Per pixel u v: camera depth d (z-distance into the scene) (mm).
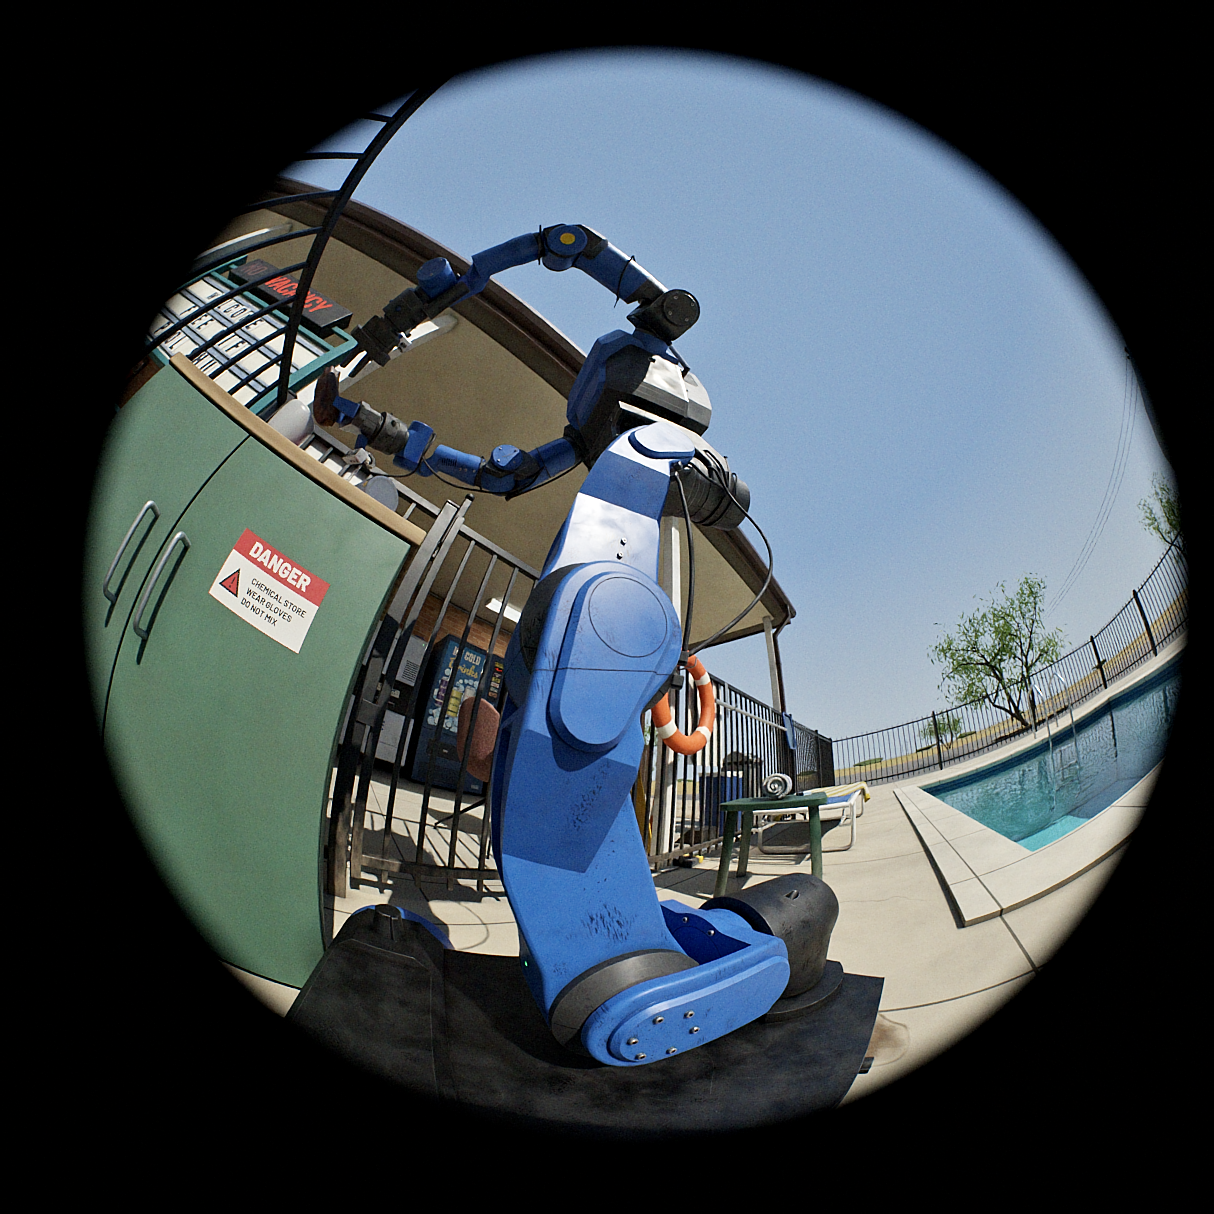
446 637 3441
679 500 505
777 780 1001
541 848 159
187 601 96
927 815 1138
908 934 225
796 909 204
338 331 723
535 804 163
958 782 2162
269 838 102
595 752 180
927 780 2852
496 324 1357
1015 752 1640
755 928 191
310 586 255
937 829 813
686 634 292
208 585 127
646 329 539
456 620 4317
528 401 1842
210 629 124
